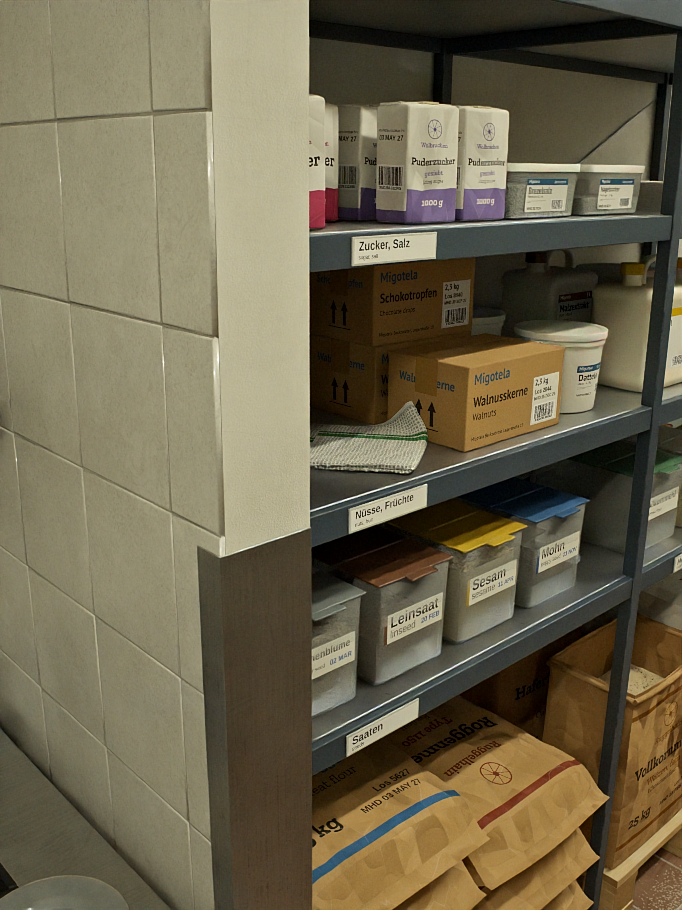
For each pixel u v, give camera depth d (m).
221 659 0.967
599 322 1.896
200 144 0.819
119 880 1.197
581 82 2.357
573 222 1.448
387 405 1.629
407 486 1.321
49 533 1.248
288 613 1.015
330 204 1.293
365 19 1.706
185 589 0.998
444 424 1.492
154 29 0.836
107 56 0.905
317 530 1.216
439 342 1.624
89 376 1.067
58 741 1.386
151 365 0.958
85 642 1.231
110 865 1.223
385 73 1.902
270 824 1.075
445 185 1.290
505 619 1.695
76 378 1.093
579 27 1.717
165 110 0.850
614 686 1.954
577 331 1.693
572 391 1.689
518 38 1.820
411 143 1.235
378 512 1.285
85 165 0.979
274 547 0.978
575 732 2.210
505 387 1.502
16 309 1.185
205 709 1.016
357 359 1.616
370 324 1.570
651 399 1.757
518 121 2.223
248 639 0.983
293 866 1.122
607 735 1.993
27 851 1.245
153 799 1.172
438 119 1.254
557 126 2.330
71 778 1.378
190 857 1.129
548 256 2.072
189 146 0.832
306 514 1.001
